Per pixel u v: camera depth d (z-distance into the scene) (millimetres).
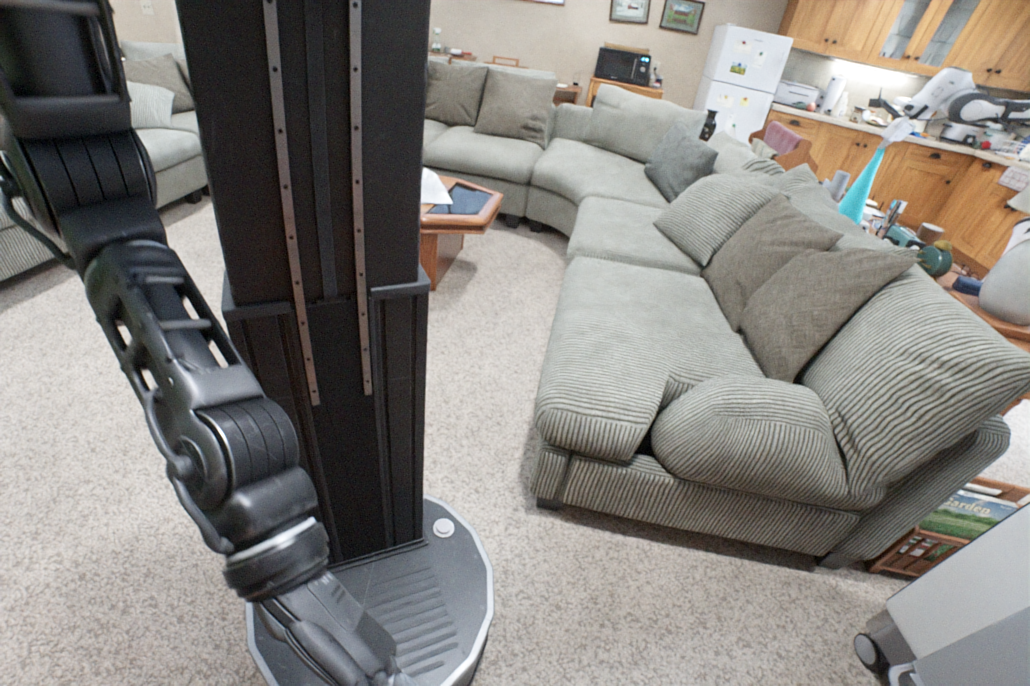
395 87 476
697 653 1079
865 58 3686
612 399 1152
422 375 725
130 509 1205
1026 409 2078
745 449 1028
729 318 1495
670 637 1109
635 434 1113
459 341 2033
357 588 912
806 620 1163
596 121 3117
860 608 1200
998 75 3528
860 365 1009
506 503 1406
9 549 1072
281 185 476
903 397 911
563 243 2962
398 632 852
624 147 3019
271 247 518
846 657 1091
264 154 459
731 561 1300
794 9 3657
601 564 1267
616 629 1118
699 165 2225
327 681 234
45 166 285
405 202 557
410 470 849
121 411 1478
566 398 1153
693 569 1272
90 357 1663
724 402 1059
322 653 238
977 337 839
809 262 1272
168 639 968
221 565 1126
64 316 1838
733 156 2296
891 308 1020
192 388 266
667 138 2589
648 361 1274
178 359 274
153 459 1349
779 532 1190
